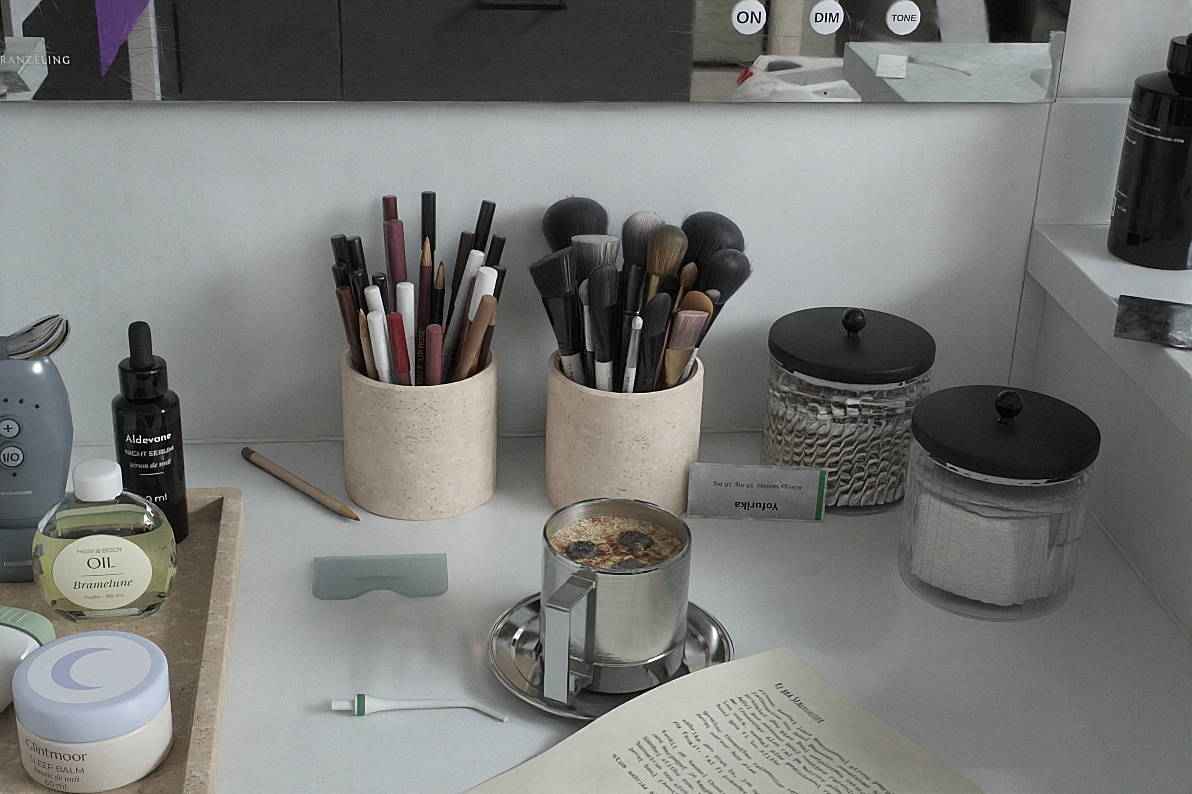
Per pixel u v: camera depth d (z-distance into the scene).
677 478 1.095
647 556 0.926
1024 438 0.988
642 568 0.888
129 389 0.990
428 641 0.969
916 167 1.158
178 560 1.021
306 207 1.122
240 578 1.024
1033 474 0.962
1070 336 1.165
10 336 0.962
